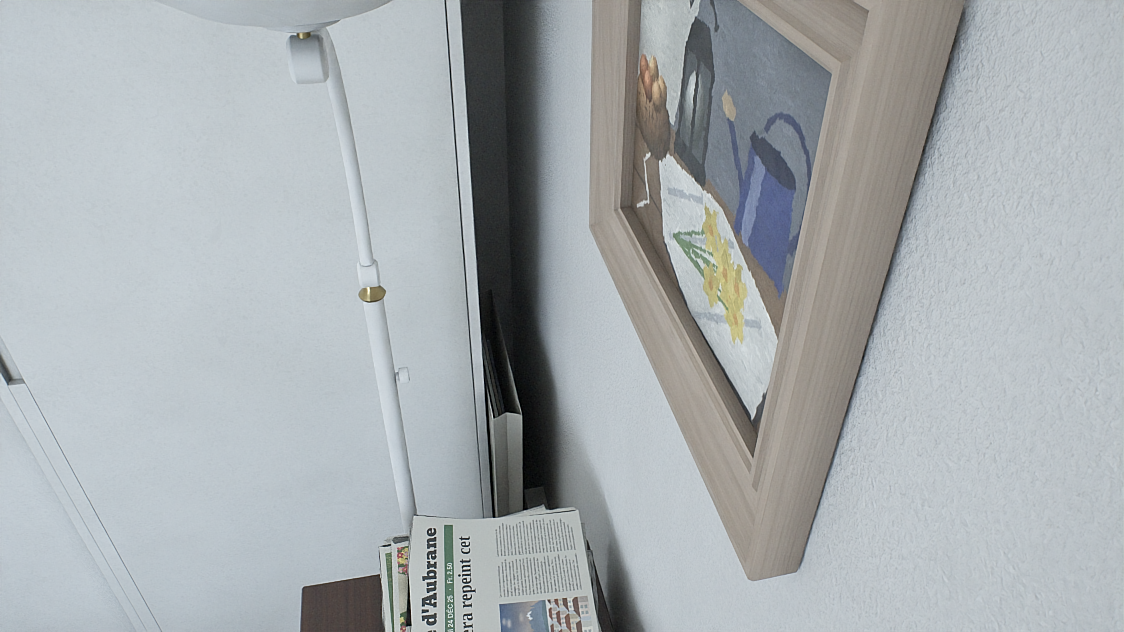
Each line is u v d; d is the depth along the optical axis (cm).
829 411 44.7
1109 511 28.2
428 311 130.3
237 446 139.1
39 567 150.1
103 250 111.7
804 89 43.7
